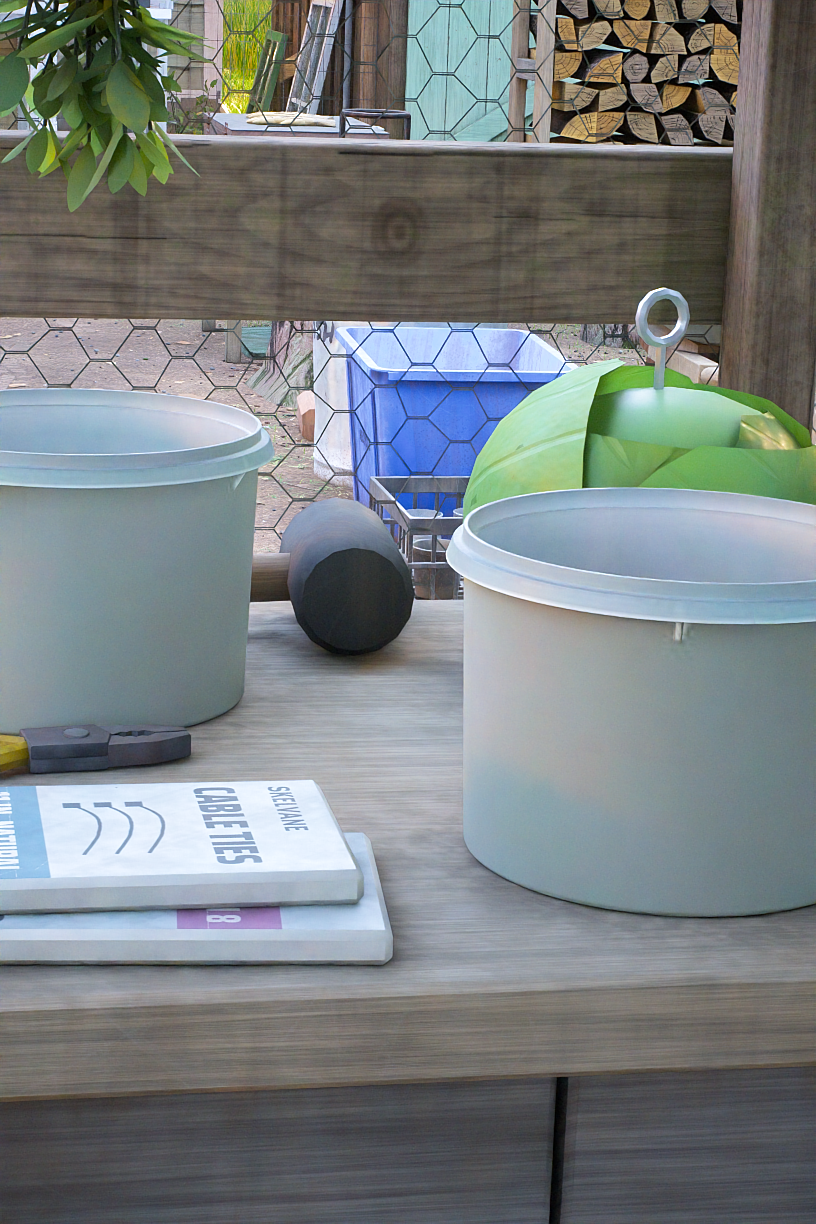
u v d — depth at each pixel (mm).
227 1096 876
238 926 847
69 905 850
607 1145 907
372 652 1225
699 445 1128
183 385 6798
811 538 998
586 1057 852
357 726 1109
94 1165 873
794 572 1005
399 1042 839
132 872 857
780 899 909
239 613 1114
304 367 6574
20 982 827
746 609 867
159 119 1081
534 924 892
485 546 913
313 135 7060
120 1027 820
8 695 1070
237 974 840
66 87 1070
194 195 1314
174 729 1058
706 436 1131
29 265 1308
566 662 891
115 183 1069
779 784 895
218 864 867
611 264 1362
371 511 1285
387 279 1343
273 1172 886
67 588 1056
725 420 1140
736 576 1018
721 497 1016
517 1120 898
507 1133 898
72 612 1059
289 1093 880
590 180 1350
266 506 5393
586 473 1115
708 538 1019
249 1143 882
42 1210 874
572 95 8448
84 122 1123
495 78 9993
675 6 8461
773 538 1008
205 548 1080
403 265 1342
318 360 5629
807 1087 915
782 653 880
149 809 919
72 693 1068
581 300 1364
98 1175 874
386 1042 838
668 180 1357
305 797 938
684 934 888
